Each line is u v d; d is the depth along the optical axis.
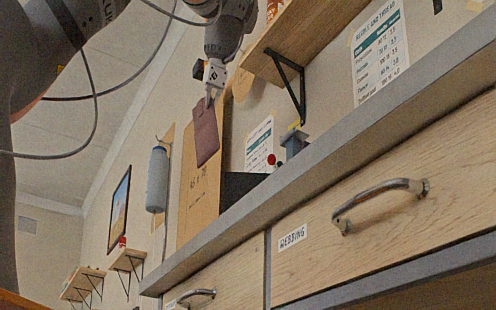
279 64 1.450
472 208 0.418
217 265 0.921
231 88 1.988
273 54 1.447
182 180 2.259
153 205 2.270
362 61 1.235
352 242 0.572
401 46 1.102
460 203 0.432
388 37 1.148
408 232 0.490
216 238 0.836
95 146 4.231
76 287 4.395
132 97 3.559
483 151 0.412
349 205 0.520
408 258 0.489
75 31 0.769
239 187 0.892
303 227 0.671
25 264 5.159
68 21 0.753
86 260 5.056
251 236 0.818
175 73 2.861
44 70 0.776
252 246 0.802
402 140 0.515
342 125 0.543
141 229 3.084
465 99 0.437
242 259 0.829
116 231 3.761
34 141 4.164
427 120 0.476
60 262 5.388
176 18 0.837
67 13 0.748
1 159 0.662
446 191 0.449
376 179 0.545
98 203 4.813
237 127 1.921
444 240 0.445
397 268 0.504
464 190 0.429
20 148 4.278
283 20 1.320
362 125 0.510
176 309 1.097
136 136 3.602
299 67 1.498
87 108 3.696
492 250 0.398
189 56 2.649
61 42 0.771
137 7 2.720
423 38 1.038
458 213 0.433
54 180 4.889
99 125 3.922
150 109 3.313
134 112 3.677
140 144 3.440
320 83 1.412
